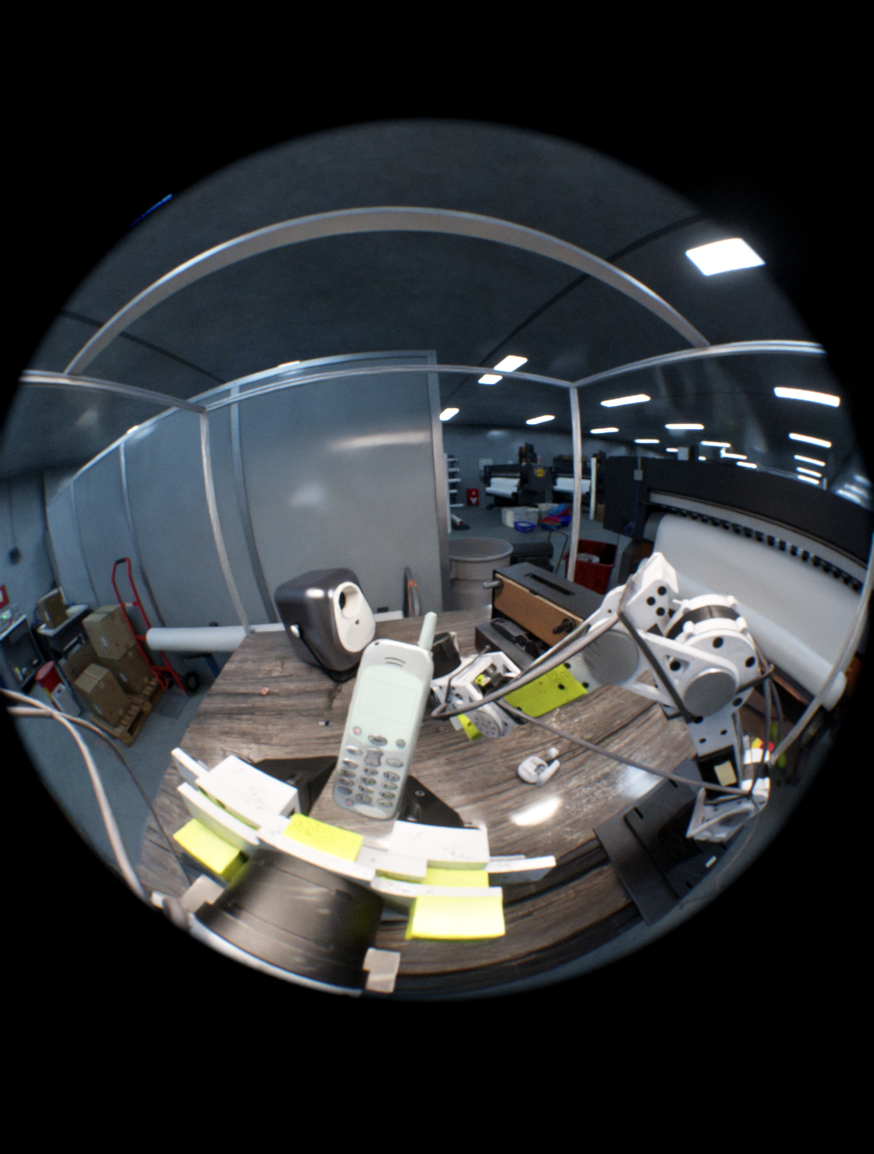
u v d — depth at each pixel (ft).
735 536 2.426
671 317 0.567
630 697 1.382
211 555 3.754
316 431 3.535
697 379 5.441
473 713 0.898
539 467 16.791
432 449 3.956
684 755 0.749
